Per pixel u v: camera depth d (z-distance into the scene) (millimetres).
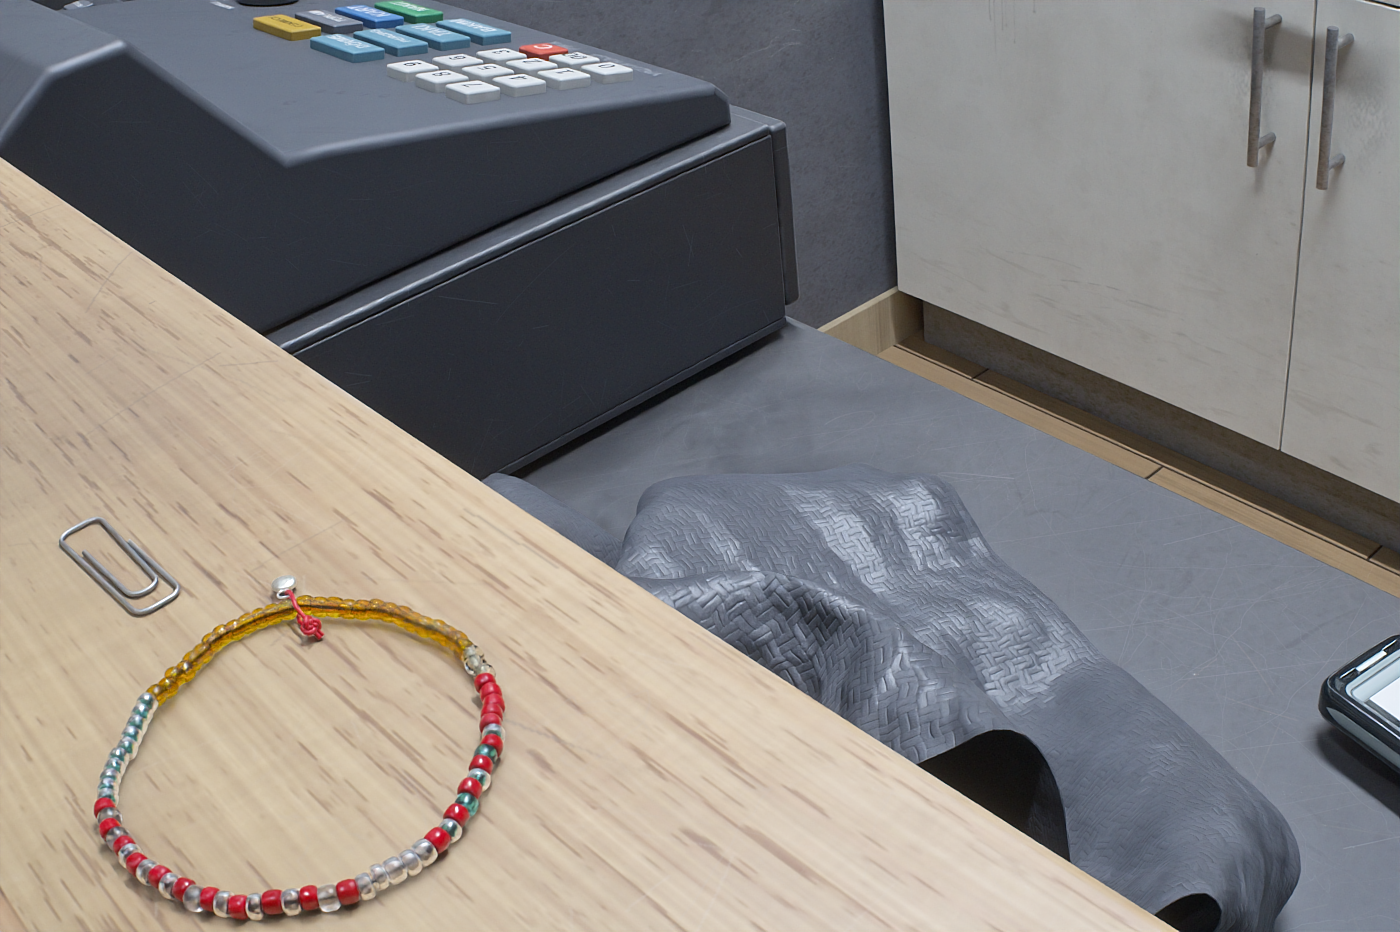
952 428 707
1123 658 573
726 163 718
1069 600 603
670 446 718
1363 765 514
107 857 207
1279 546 615
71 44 533
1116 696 530
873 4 2015
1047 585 612
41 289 356
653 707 222
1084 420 2070
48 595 258
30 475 290
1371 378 1651
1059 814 380
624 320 713
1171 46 1670
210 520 271
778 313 776
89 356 326
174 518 273
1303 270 1663
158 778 219
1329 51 1473
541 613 242
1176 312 1829
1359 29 1482
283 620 246
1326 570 599
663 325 729
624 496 690
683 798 207
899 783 205
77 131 529
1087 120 1807
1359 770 513
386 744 221
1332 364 1685
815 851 197
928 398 728
